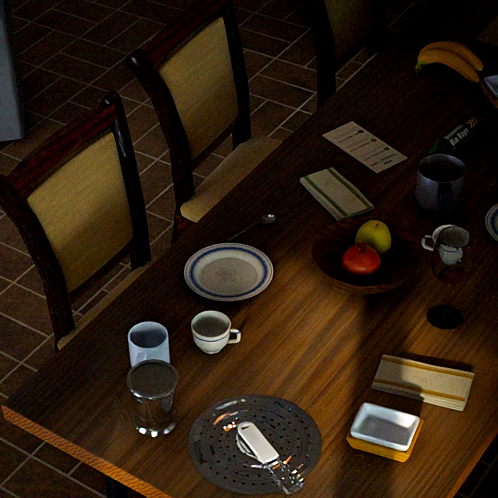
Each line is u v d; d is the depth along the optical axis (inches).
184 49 128.78
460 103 124.16
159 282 107.61
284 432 93.34
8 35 167.31
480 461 128.07
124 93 186.19
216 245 109.43
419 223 110.66
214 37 132.30
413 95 125.92
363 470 90.18
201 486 90.32
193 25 130.05
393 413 91.64
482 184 114.10
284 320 102.72
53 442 96.43
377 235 104.12
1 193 109.74
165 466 92.02
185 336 102.27
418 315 101.84
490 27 133.37
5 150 177.54
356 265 102.54
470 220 110.38
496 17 134.81
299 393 96.42
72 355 101.69
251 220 112.97
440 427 92.64
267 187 116.47
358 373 97.50
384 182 115.55
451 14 137.21
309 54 190.08
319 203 114.00
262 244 110.29
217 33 132.68
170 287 106.99
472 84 126.52
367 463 90.64
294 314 103.16
